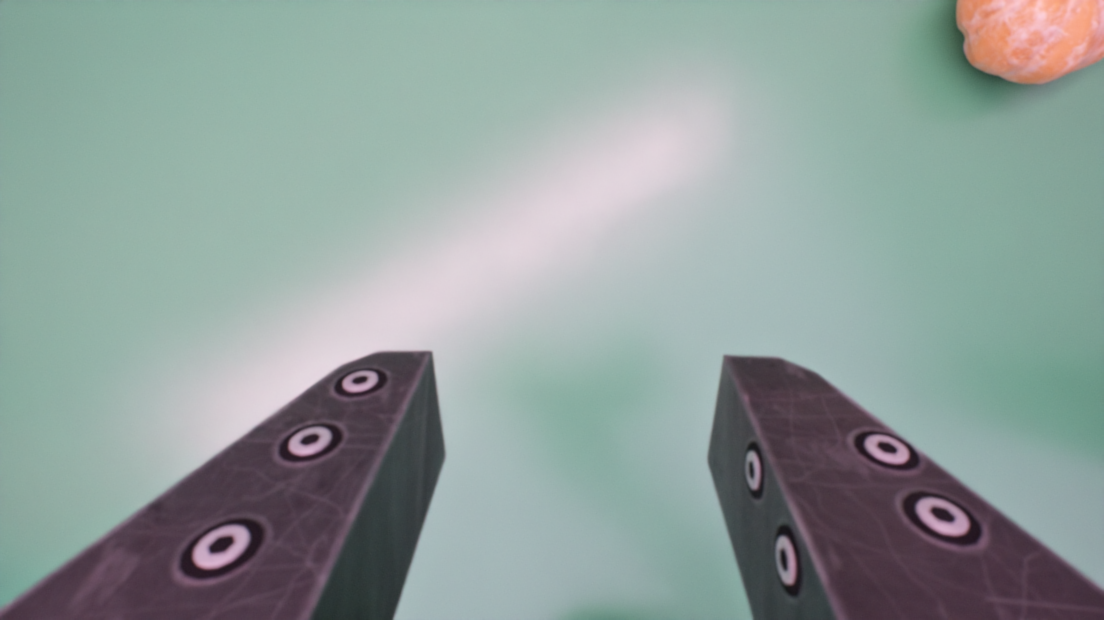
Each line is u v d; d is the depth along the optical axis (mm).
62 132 231
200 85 231
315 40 231
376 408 84
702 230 230
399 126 231
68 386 232
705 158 230
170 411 232
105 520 232
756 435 80
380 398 87
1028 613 56
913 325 230
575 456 231
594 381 231
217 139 231
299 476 72
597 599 232
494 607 232
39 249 232
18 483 233
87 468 232
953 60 229
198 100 231
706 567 231
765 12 229
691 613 231
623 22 230
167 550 62
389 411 84
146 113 231
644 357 231
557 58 230
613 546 231
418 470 92
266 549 62
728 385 95
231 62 231
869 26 229
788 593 67
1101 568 230
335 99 231
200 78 231
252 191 231
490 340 231
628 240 230
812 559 61
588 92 230
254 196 231
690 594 231
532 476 231
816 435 80
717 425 102
